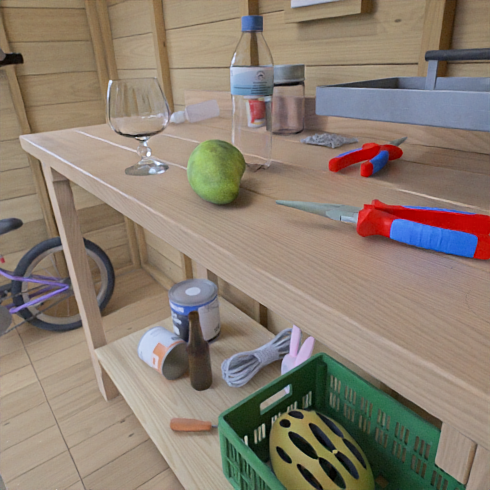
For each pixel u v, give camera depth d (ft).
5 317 5.033
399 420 2.622
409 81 2.022
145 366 3.859
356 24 2.656
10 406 4.437
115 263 7.028
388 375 0.826
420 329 0.830
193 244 1.370
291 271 1.077
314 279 1.033
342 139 2.415
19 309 5.101
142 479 3.586
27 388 4.672
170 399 3.469
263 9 3.273
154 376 3.731
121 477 3.614
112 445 3.920
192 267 5.775
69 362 5.044
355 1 2.494
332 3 2.626
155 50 4.613
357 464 2.439
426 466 2.549
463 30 2.169
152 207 1.601
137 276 6.981
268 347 3.695
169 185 1.868
